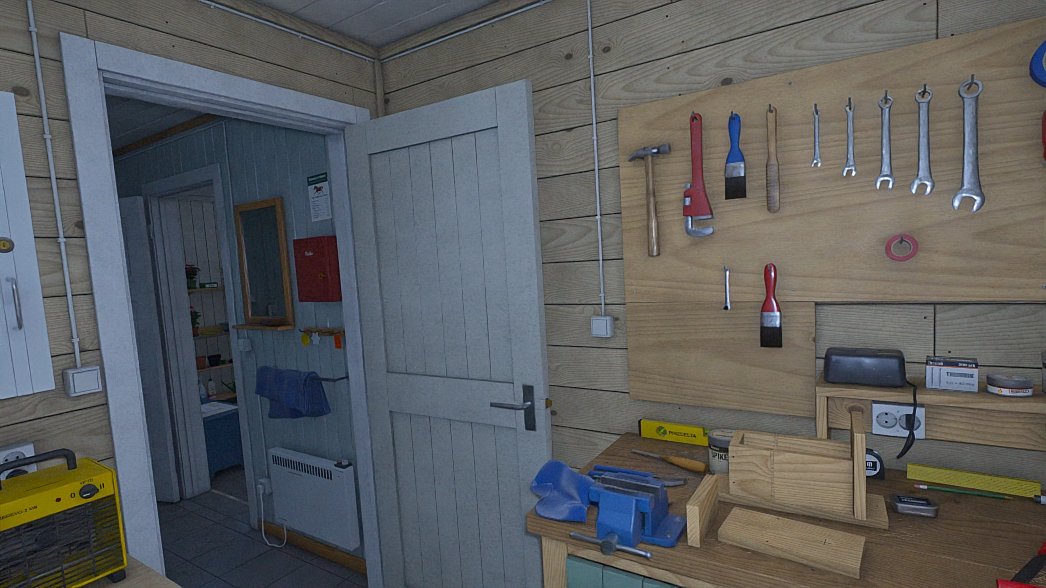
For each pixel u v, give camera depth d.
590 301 1.757
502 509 1.823
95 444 1.367
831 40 1.315
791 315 1.404
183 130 3.063
